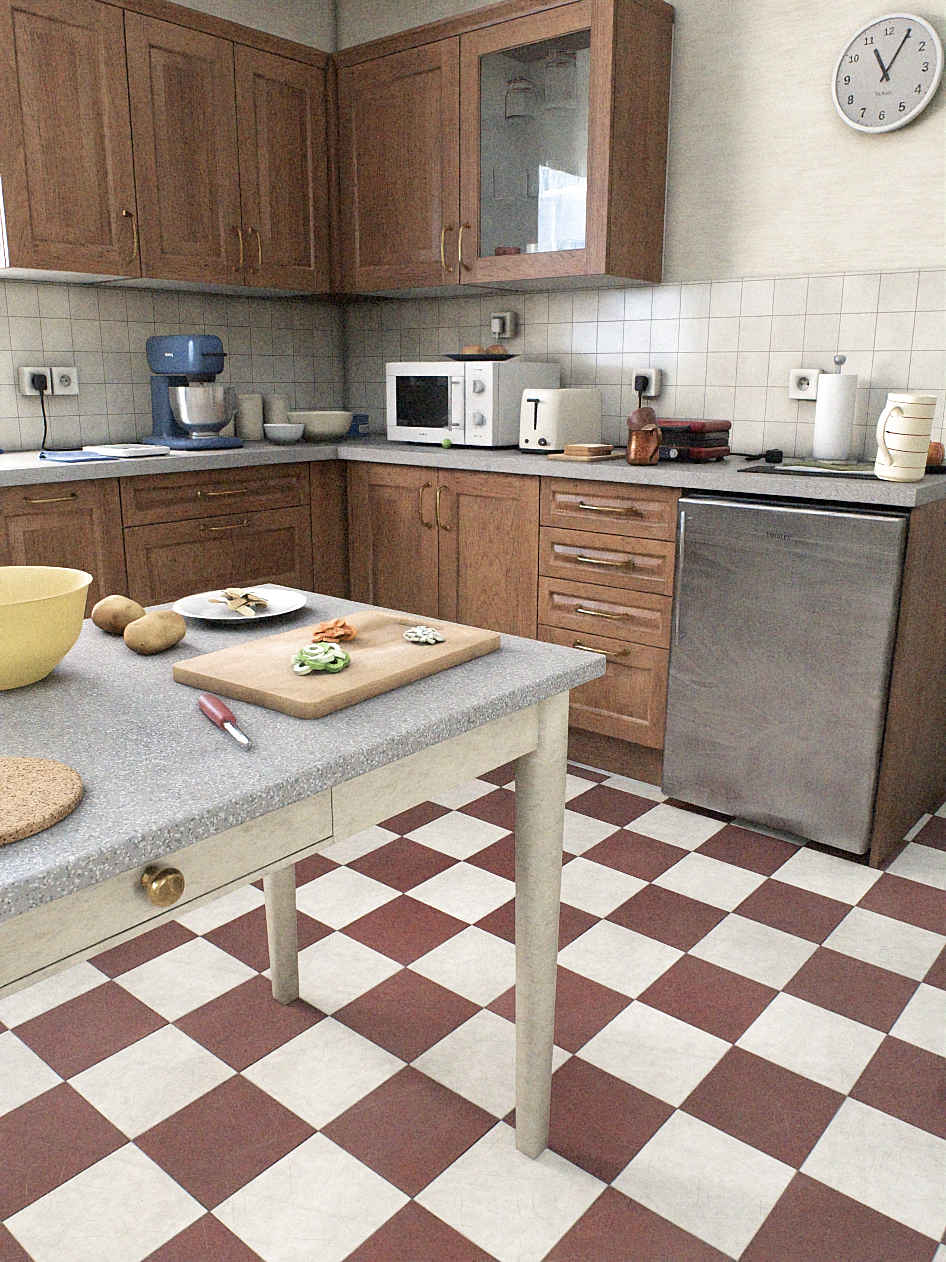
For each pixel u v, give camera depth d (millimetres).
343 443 3322
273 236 3195
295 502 3138
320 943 1996
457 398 3052
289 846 953
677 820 2561
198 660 1165
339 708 1052
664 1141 1475
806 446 2796
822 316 2695
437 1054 1668
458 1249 1287
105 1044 1684
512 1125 1508
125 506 2679
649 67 2742
